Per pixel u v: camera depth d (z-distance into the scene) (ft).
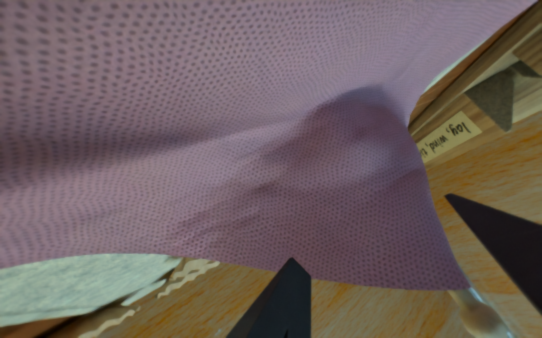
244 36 0.184
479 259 1.884
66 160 0.200
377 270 0.311
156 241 0.329
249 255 0.344
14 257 0.265
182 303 1.379
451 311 1.937
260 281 1.567
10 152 0.171
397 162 0.358
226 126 0.278
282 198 0.353
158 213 0.316
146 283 0.979
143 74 0.168
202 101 0.221
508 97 0.792
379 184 0.340
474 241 1.868
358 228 0.326
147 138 0.226
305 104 0.336
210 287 1.459
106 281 0.617
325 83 0.315
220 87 0.217
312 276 0.327
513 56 0.706
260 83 0.243
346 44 0.264
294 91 0.291
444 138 0.991
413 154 0.382
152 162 0.263
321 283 1.694
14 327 0.585
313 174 0.349
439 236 0.324
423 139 1.112
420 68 0.447
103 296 0.750
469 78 0.746
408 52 0.371
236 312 1.442
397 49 0.342
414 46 0.364
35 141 0.172
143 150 0.238
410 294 1.887
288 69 0.247
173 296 1.381
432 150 1.097
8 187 0.196
